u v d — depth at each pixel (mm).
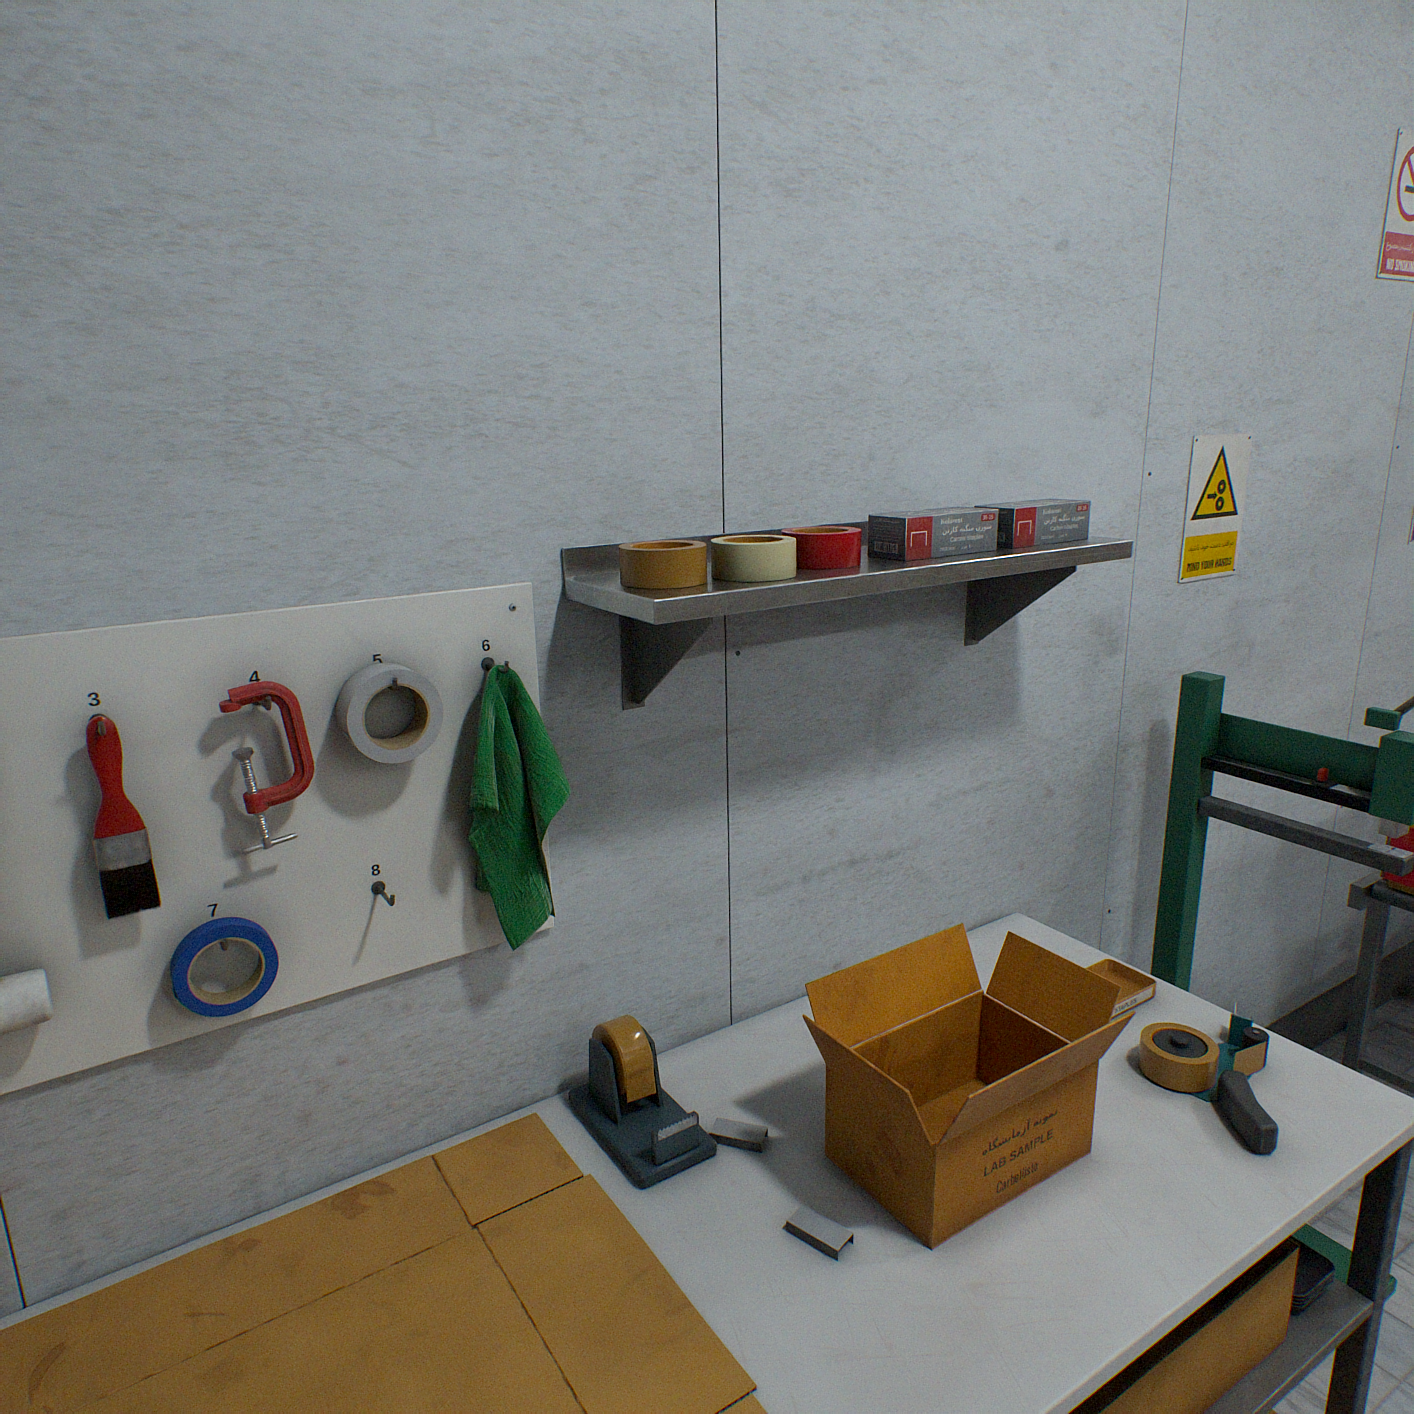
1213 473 2132
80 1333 1139
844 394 1565
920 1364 1080
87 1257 1219
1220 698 2073
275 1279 1203
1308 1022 2955
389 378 1196
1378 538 2584
